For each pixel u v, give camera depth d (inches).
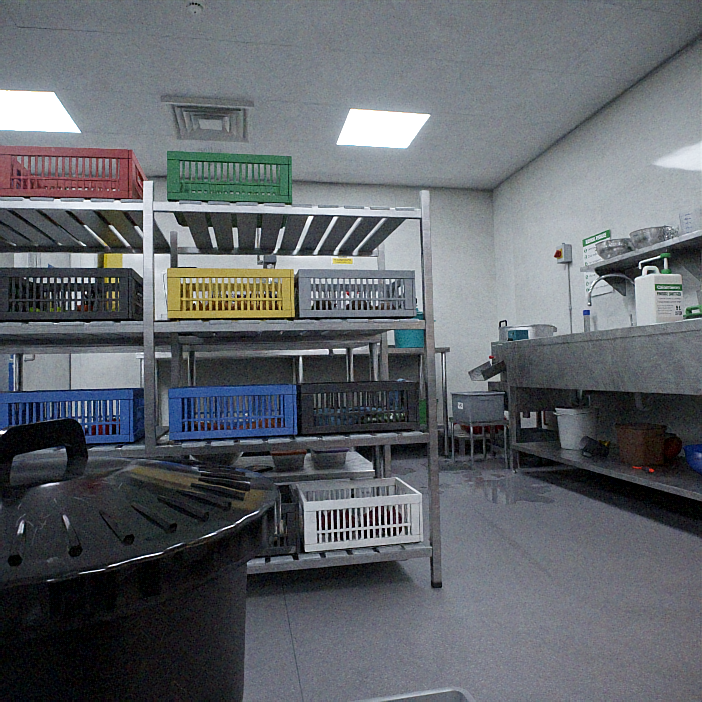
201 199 66.90
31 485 18.34
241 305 67.37
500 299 201.02
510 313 193.57
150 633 16.12
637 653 51.17
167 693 16.58
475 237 203.56
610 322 139.83
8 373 221.86
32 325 61.46
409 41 110.05
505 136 157.54
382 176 188.67
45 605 13.05
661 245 108.04
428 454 70.36
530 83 127.58
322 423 68.66
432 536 69.34
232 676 19.97
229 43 108.86
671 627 55.93
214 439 66.73
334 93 130.60
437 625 58.87
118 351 106.62
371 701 41.61
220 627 18.96
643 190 126.72
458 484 131.03
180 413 65.17
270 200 68.57
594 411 128.94
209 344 91.10
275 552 66.50
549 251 167.69
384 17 102.04
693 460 90.26
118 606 14.06
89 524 16.13
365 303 72.37
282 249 91.56
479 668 49.91
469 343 200.94
